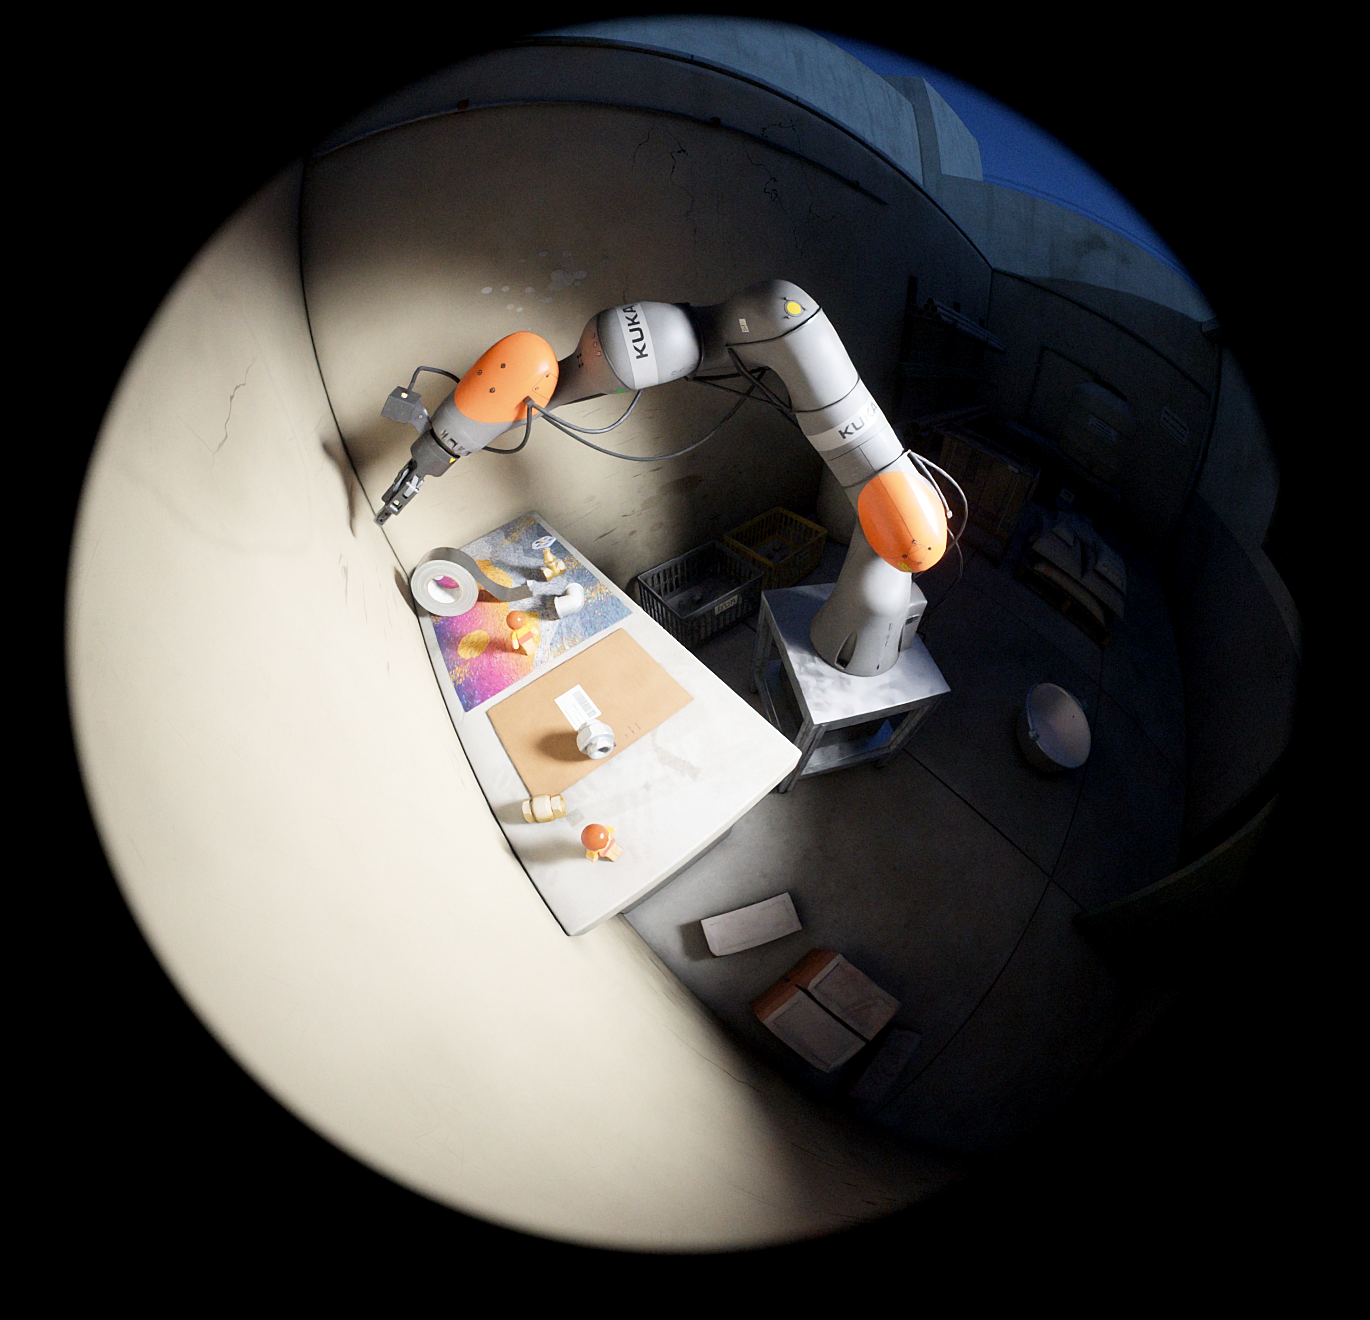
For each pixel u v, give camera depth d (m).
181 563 0.069
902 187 0.854
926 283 1.518
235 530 0.134
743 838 1.025
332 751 0.189
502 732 0.594
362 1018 0.058
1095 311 1.187
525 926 0.308
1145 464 1.673
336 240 0.237
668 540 1.561
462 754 0.559
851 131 0.484
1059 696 1.098
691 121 0.397
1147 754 0.886
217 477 0.108
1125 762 0.912
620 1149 0.071
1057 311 1.621
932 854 0.915
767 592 1.039
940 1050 0.454
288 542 0.230
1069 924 0.584
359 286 0.377
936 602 1.640
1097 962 0.402
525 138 0.288
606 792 0.531
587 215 0.577
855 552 0.758
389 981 0.094
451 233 0.426
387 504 0.443
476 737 0.590
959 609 1.604
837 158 0.643
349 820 0.164
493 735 0.594
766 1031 0.626
